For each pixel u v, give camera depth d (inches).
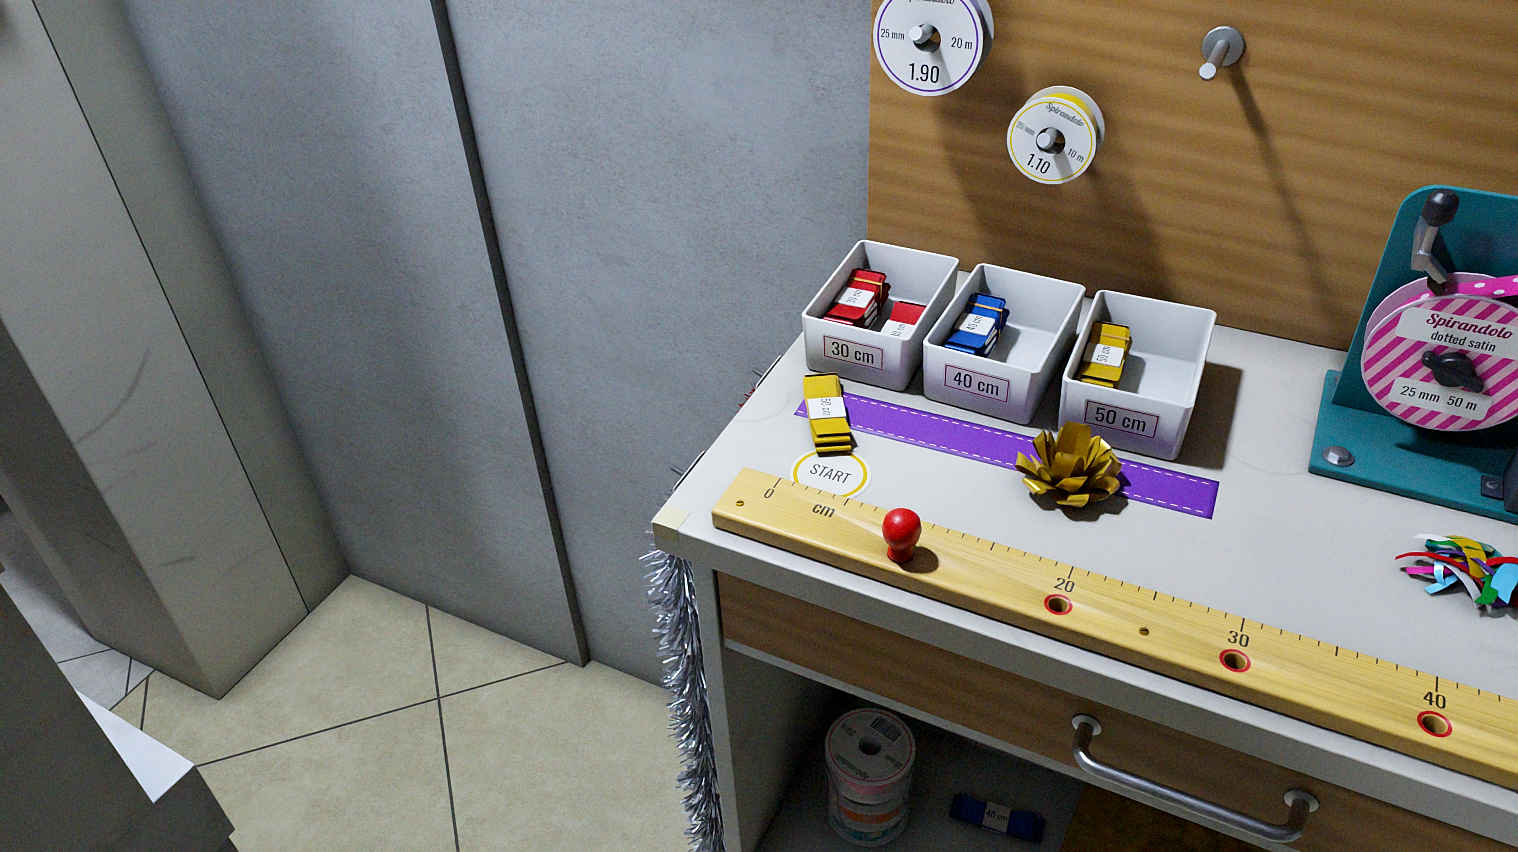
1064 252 36.55
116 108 54.13
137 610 66.92
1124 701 25.55
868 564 27.57
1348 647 25.56
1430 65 28.65
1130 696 25.36
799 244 43.95
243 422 66.02
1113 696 25.62
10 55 49.17
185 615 65.78
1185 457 30.82
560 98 45.16
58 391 55.14
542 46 44.02
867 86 38.57
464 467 63.15
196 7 50.77
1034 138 32.66
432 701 69.13
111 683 71.44
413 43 45.99
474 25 44.98
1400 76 29.11
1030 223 36.50
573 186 47.67
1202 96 31.68
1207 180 33.01
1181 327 33.34
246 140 54.79
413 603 75.53
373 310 58.28
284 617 73.18
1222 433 31.53
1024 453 31.25
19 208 51.19
